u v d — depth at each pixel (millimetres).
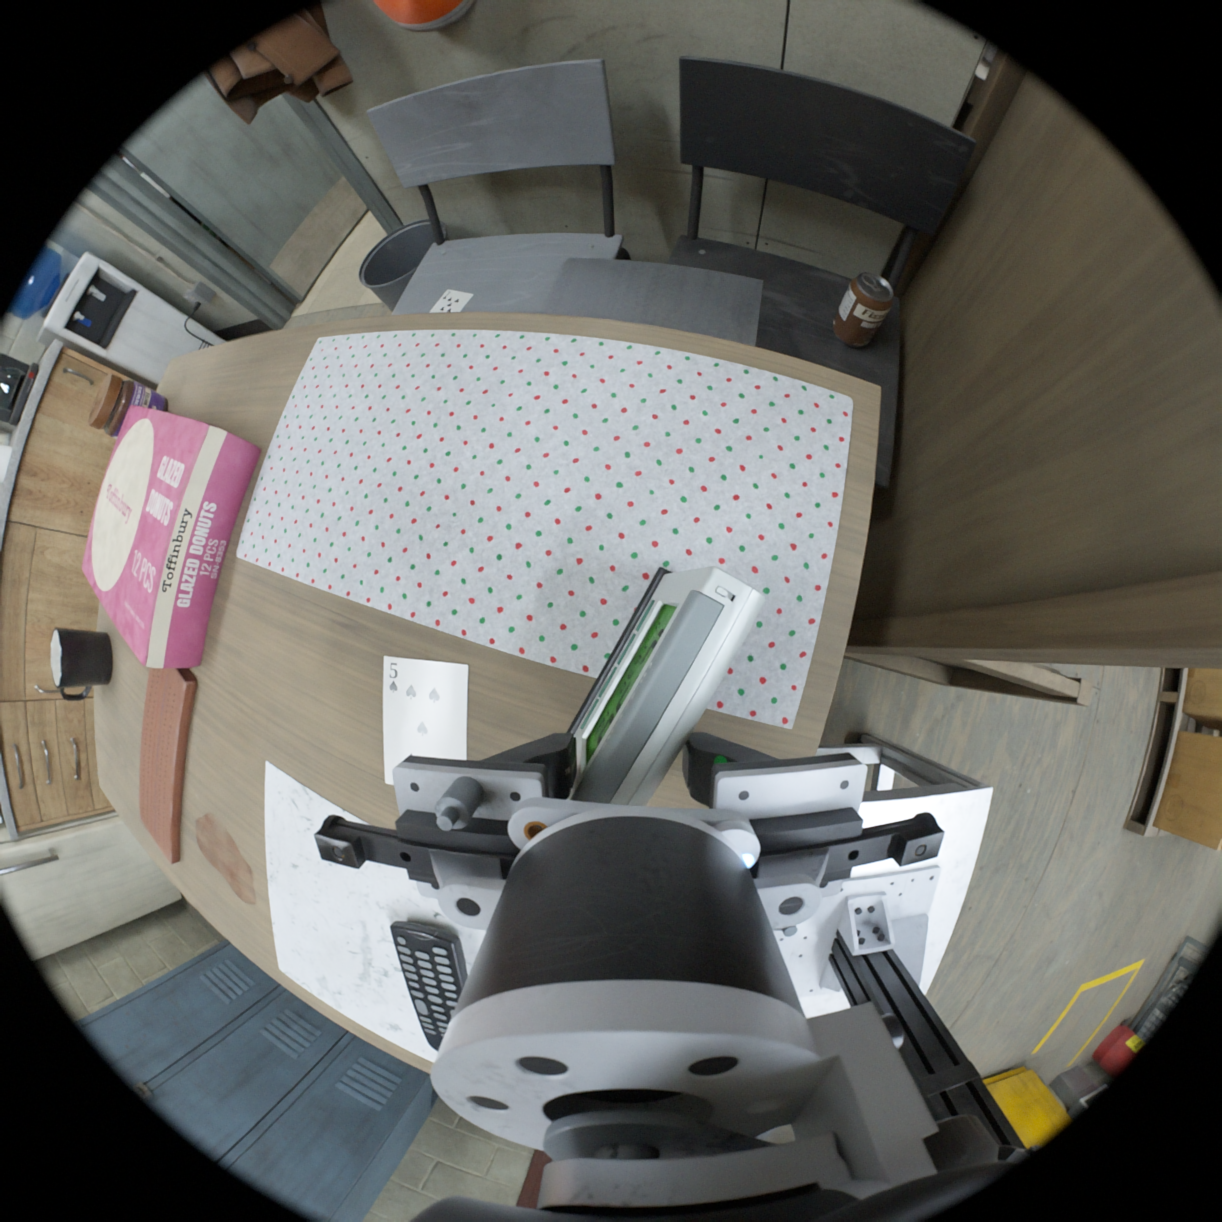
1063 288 196
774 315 566
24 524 455
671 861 67
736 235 671
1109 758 807
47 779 554
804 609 250
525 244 624
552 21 222
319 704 286
